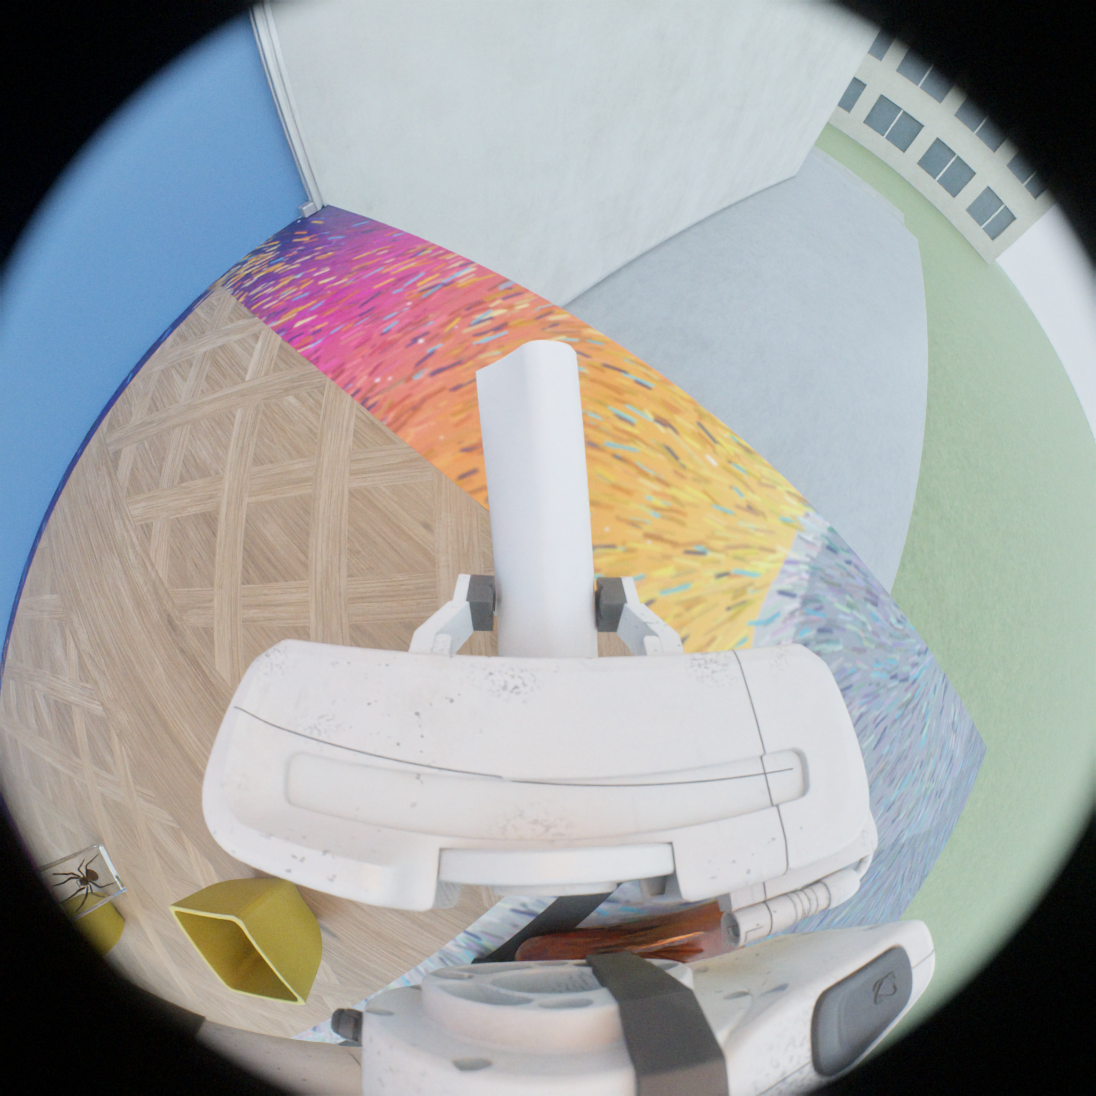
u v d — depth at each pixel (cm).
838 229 213.1
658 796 7.7
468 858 5.7
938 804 23.1
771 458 135.1
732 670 10.5
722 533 27.3
